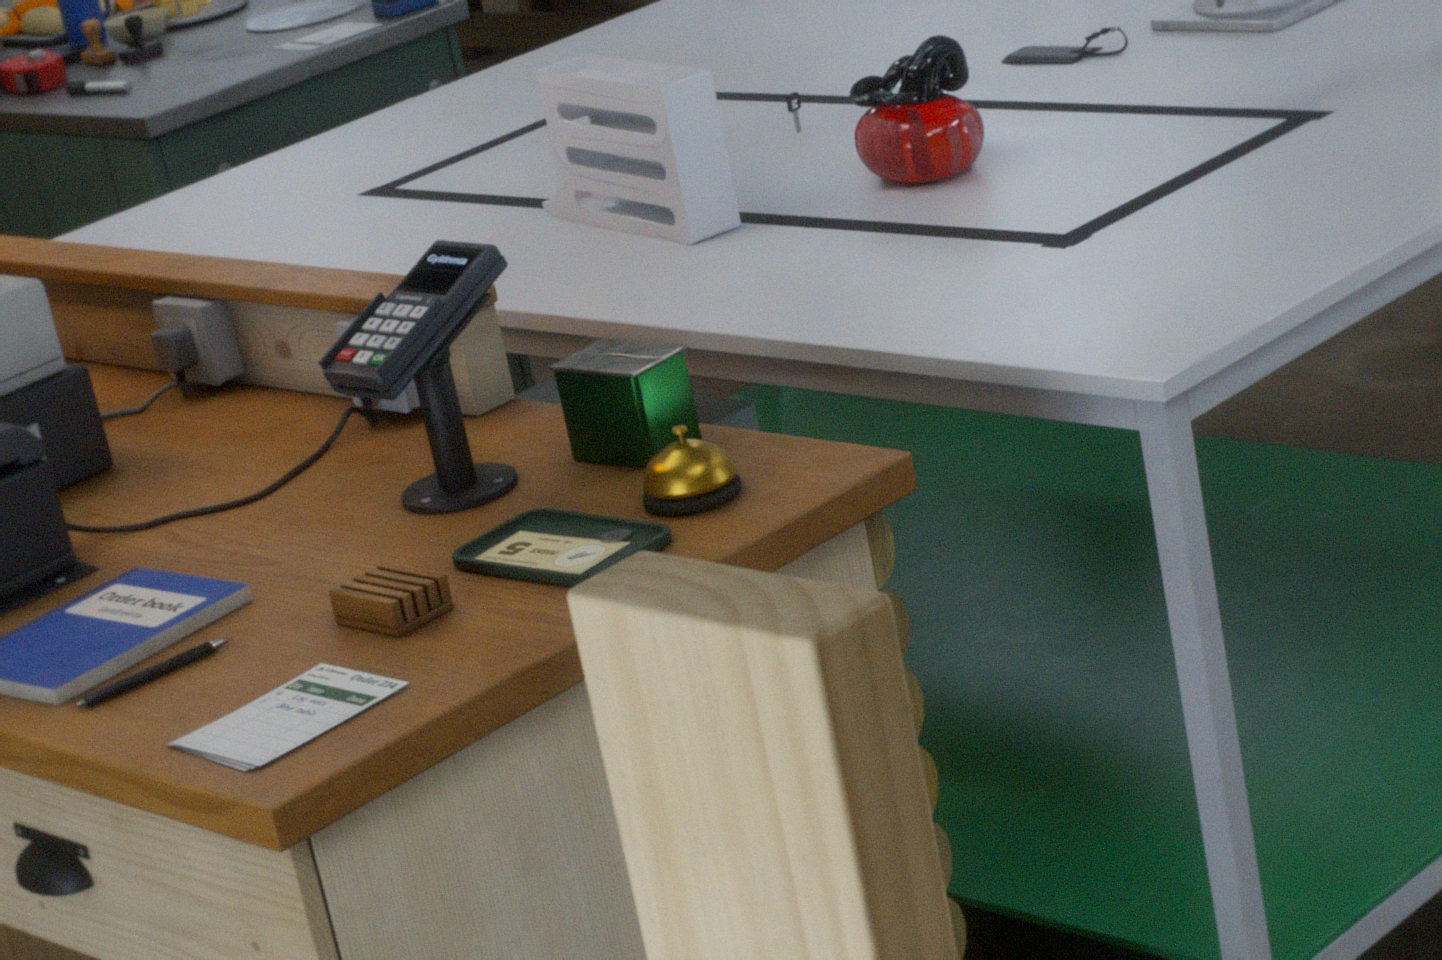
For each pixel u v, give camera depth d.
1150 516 4.401
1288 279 3.155
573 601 0.596
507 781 2.487
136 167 4.969
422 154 4.371
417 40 5.281
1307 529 4.252
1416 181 3.377
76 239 4.295
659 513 2.708
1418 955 3.644
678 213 3.682
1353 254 3.189
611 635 0.592
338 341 2.802
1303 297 3.095
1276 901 3.342
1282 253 3.236
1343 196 3.377
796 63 4.451
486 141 4.370
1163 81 3.971
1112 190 3.565
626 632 0.588
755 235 3.673
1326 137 3.598
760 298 3.437
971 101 4.061
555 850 2.530
